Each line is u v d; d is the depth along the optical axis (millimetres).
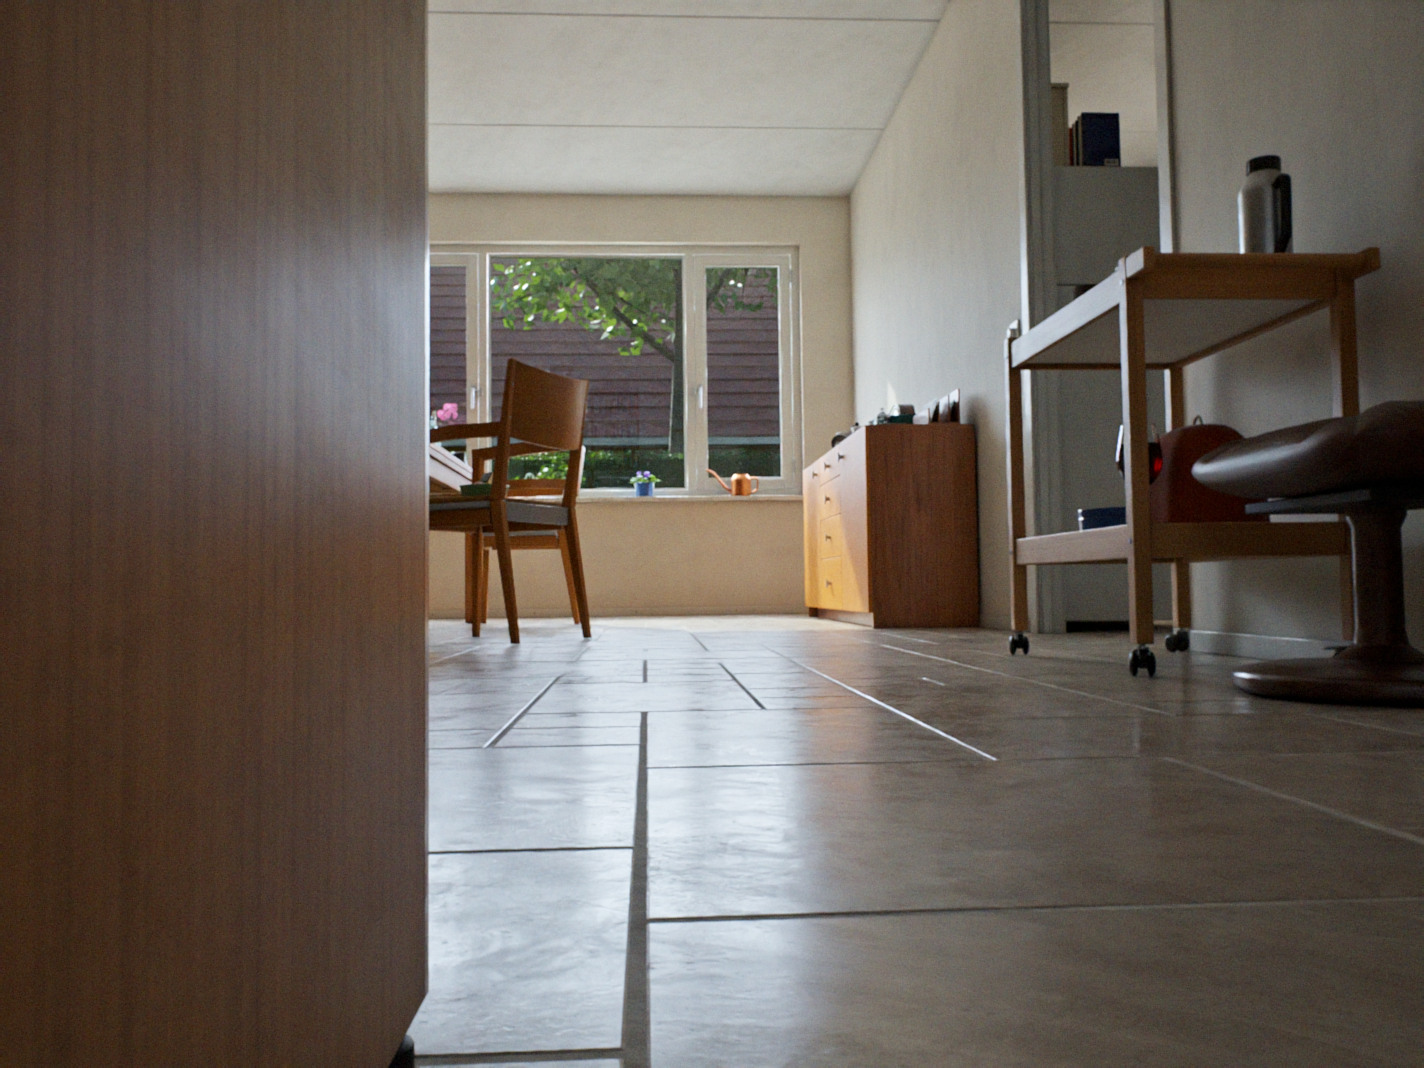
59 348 160
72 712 163
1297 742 1187
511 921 581
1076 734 1272
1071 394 3989
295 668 266
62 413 161
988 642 3312
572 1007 461
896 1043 420
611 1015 452
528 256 7307
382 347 357
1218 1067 396
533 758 1145
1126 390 2043
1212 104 2659
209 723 213
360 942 323
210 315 216
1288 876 650
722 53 5361
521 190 7162
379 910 346
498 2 4869
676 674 2236
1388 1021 435
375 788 342
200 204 212
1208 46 2675
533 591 7106
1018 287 4050
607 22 5053
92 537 169
